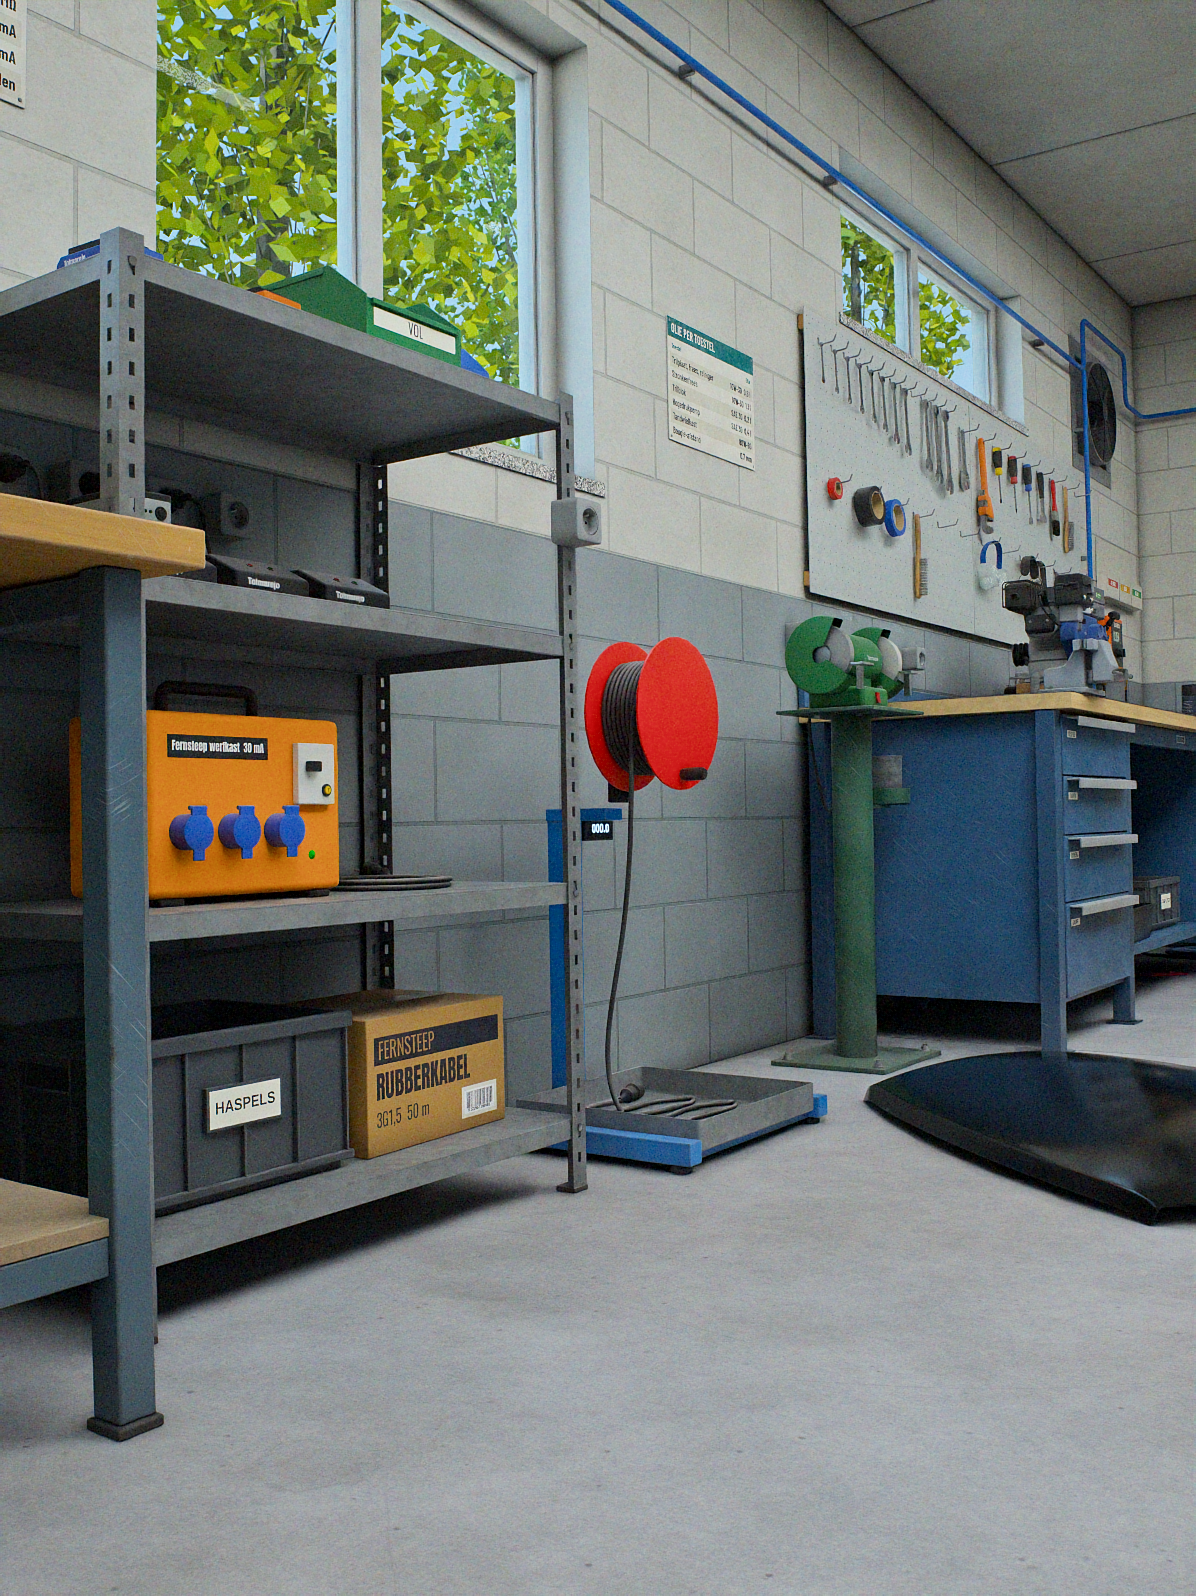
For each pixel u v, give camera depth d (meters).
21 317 1.937
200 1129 1.875
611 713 2.778
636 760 2.792
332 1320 1.790
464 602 2.919
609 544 3.337
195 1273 1.986
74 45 2.194
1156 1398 1.494
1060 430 6.051
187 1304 1.855
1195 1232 2.087
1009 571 5.431
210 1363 1.648
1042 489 5.685
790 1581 1.150
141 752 1.482
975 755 3.835
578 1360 1.645
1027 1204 2.265
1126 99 4.920
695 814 3.614
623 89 3.430
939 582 4.872
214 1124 1.881
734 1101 2.926
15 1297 1.359
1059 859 3.673
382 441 2.624
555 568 3.168
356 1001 2.361
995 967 3.802
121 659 1.464
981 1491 1.298
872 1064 3.515
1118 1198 2.187
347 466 2.659
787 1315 1.782
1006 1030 4.101
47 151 2.154
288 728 2.050
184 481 2.356
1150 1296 1.815
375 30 2.886
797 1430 1.442
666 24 3.595
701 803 3.639
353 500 2.670
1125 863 4.145
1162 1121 2.424
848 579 4.302
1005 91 4.865
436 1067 2.263
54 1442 1.432
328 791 2.088
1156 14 4.377
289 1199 1.904
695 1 3.713
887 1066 3.483
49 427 2.152
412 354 2.125
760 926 3.868
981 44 4.559
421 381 2.270
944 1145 2.688
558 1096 2.878
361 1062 2.133
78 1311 1.830
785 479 4.043
